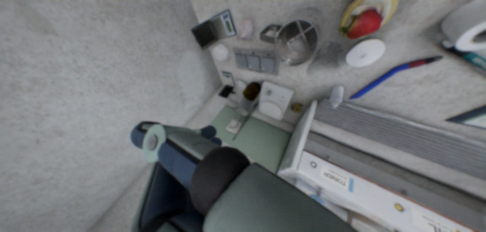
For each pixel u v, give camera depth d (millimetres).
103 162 475
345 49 267
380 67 258
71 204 433
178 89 656
